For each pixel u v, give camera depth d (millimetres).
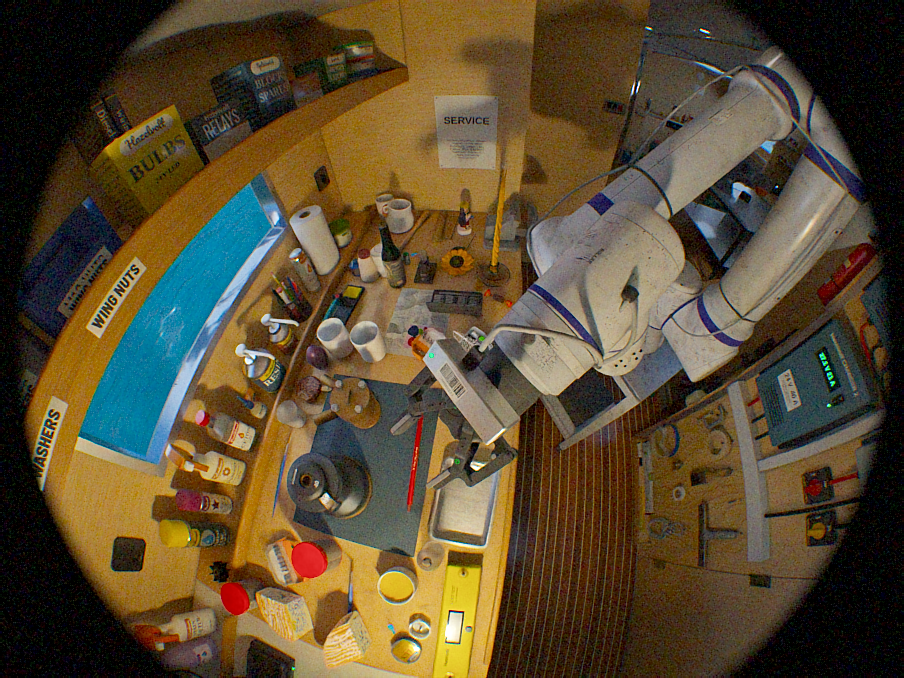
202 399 525
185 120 323
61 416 72
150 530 307
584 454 1380
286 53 501
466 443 266
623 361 315
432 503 538
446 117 762
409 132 823
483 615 397
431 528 491
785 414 417
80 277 106
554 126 1248
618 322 211
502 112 724
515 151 839
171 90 253
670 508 907
